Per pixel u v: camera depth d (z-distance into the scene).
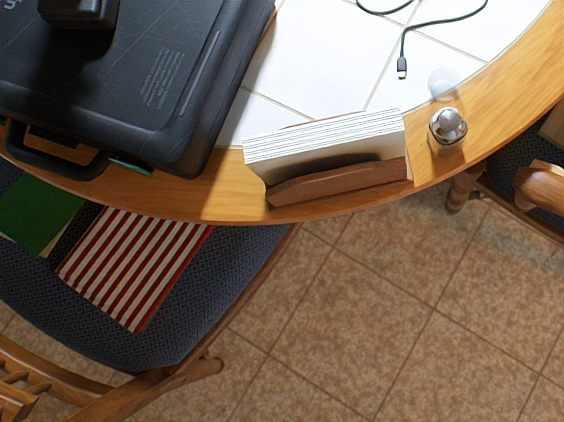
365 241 1.522
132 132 0.727
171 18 0.771
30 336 1.459
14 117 0.757
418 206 1.547
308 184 0.701
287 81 0.838
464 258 1.512
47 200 1.050
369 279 1.498
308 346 1.455
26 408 0.804
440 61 0.847
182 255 1.018
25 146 0.773
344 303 1.482
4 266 1.032
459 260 1.511
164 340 1.002
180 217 0.791
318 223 1.534
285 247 1.124
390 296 1.487
